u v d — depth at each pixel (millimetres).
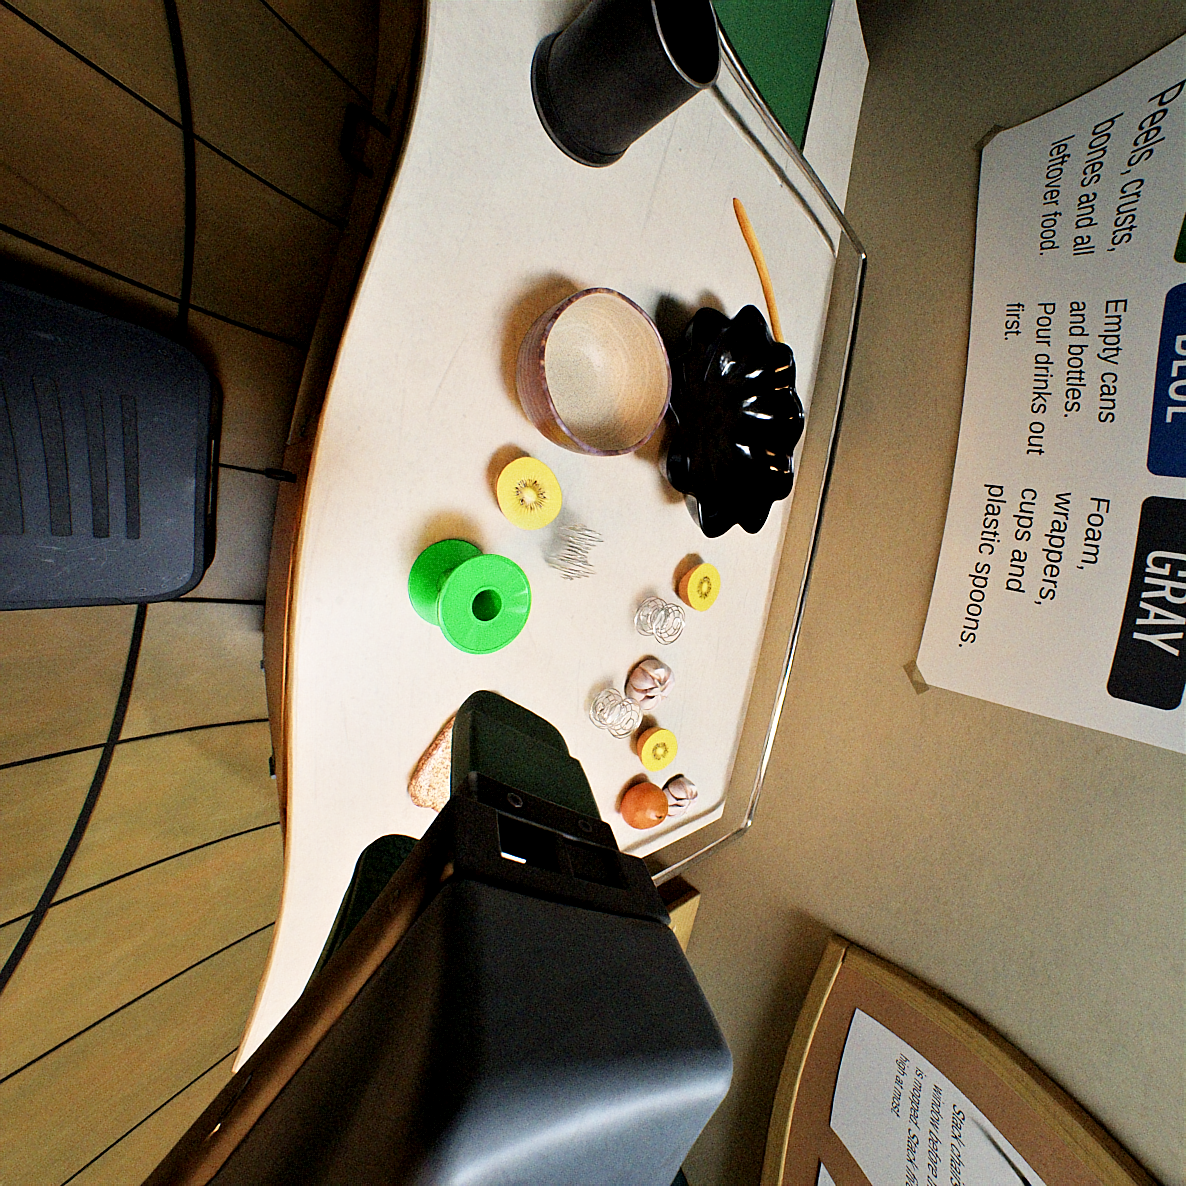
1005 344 541
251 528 838
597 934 71
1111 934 403
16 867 715
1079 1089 411
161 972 852
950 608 565
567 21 299
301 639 257
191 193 697
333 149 809
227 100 716
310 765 266
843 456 680
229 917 898
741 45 434
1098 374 468
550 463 392
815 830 640
